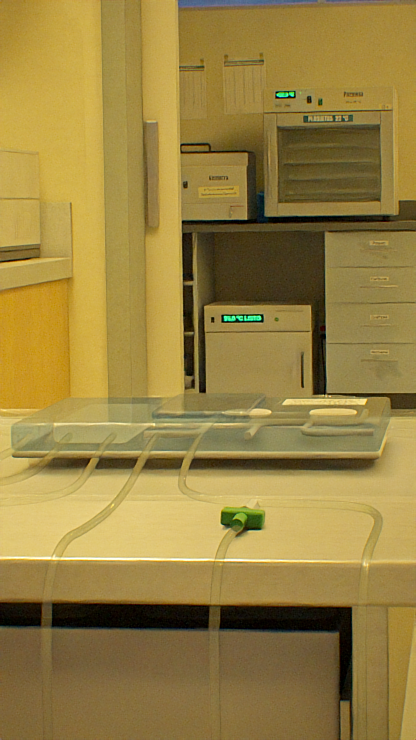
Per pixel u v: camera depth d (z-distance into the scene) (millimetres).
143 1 3603
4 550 848
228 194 8910
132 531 892
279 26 9493
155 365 3659
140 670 894
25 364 3138
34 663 901
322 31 9467
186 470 1095
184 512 945
